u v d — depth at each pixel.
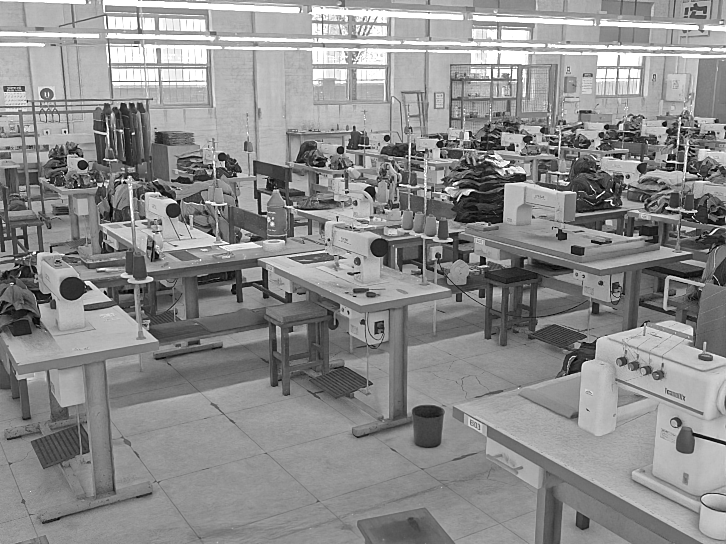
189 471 3.831
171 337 4.844
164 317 5.890
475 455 3.984
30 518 3.428
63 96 13.010
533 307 5.665
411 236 5.550
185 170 9.343
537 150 11.041
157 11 13.693
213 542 3.248
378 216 6.337
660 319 6.185
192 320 5.179
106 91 13.462
